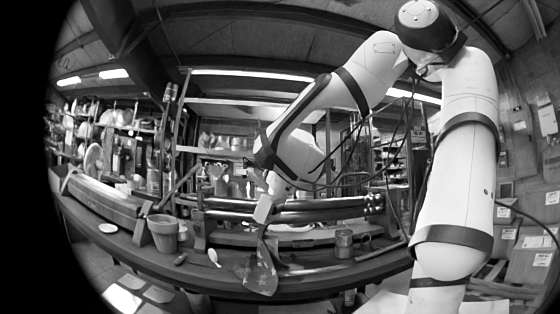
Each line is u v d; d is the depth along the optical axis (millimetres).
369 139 3274
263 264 450
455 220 136
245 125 3972
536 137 1619
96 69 1258
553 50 1043
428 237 142
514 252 541
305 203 706
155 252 306
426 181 261
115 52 838
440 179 201
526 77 1791
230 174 3562
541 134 1511
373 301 360
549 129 1287
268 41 2209
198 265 361
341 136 4629
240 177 3624
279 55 2532
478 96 194
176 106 1124
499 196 2175
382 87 347
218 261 434
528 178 1681
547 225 450
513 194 1905
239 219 599
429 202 195
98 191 263
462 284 146
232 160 3685
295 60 2736
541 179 1389
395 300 344
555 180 945
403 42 272
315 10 1882
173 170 913
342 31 2014
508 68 2182
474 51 210
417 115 4716
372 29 2173
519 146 1904
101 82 1671
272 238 470
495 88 190
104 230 183
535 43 1422
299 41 2288
